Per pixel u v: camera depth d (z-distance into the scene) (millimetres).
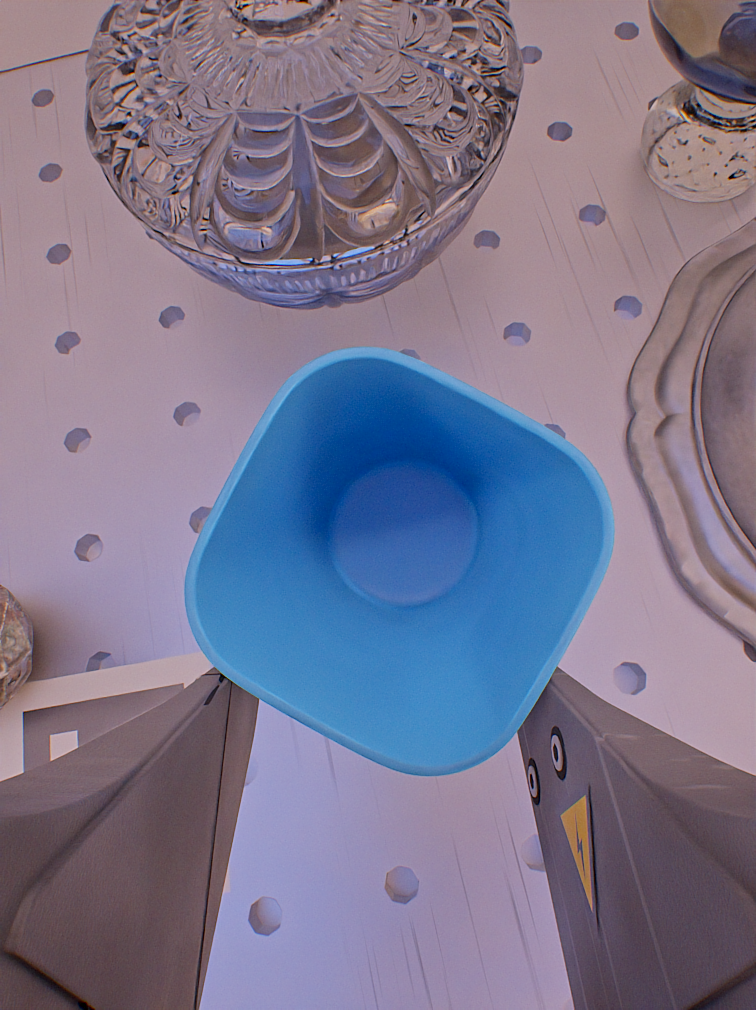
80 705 288
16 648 267
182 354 332
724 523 276
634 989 86
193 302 340
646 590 283
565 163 346
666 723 268
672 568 282
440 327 326
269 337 331
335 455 178
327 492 198
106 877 76
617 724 100
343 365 123
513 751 270
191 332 336
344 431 165
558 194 342
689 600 281
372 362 122
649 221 333
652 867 79
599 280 326
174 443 319
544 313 323
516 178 346
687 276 317
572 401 310
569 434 305
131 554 305
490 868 259
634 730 98
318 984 252
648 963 82
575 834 107
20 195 368
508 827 262
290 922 259
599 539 120
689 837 71
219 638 127
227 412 322
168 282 345
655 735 96
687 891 71
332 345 327
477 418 130
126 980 83
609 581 286
